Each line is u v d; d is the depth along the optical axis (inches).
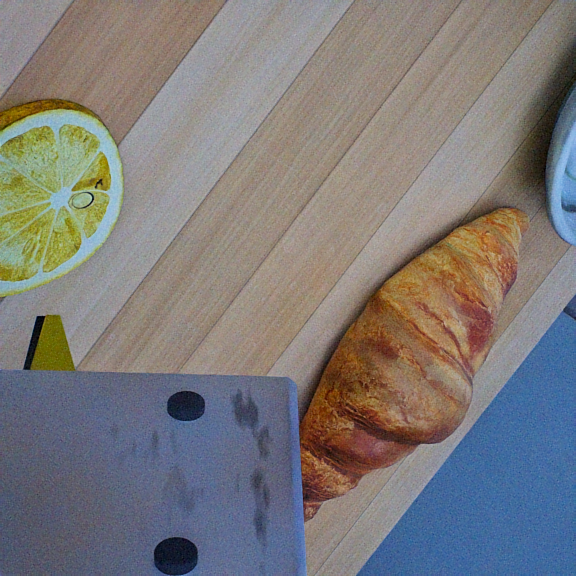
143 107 13.02
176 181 13.90
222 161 14.21
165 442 7.66
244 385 8.19
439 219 17.66
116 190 13.19
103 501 7.19
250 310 15.99
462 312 17.19
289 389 8.18
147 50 12.65
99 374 8.20
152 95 13.01
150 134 13.28
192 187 14.12
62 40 11.92
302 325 16.90
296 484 7.43
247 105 13.98
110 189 13.13
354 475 17.72
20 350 13.74
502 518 56.12
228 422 7.85
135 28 12.40
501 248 17.57
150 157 13.46
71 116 12.24
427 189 17.08
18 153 12.08
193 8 12.74
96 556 6.82
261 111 14.18
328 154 15.34
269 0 13.35
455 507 57.40
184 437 7.71
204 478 7.40
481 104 16.84
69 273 13.60
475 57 16.20
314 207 15.71
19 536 6.92
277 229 15.48
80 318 14.08
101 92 12.55
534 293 20.62
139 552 6.86
